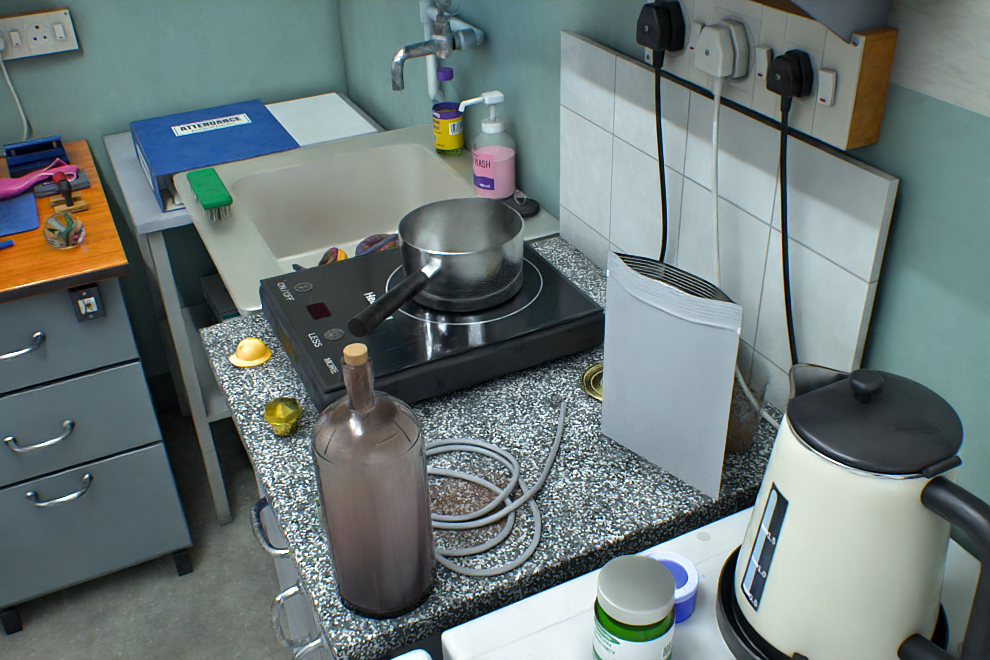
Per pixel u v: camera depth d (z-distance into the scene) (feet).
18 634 6.173
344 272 3.956
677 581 2.689
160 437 5.947
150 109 6.981
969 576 2.700
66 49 6.422
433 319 3.614
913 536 2.127
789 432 2.218
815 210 2.949
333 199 5.727
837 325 2.995
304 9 7.128
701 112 3.343
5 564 5.888
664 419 2.979
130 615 6.280
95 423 5.703
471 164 5.430
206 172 5.136
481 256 3.516
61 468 5.746
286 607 4.843
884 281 2.884
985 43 2.362
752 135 3.127
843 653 2.283
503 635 2.585
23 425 5.506
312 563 2.835
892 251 2.823
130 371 5.643
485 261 3.535
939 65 2.502
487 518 2.934
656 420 3.011
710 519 3.040
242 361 3.743
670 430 2.986
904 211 2.741
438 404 3.485
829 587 2.219
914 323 2.818
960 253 2.600
